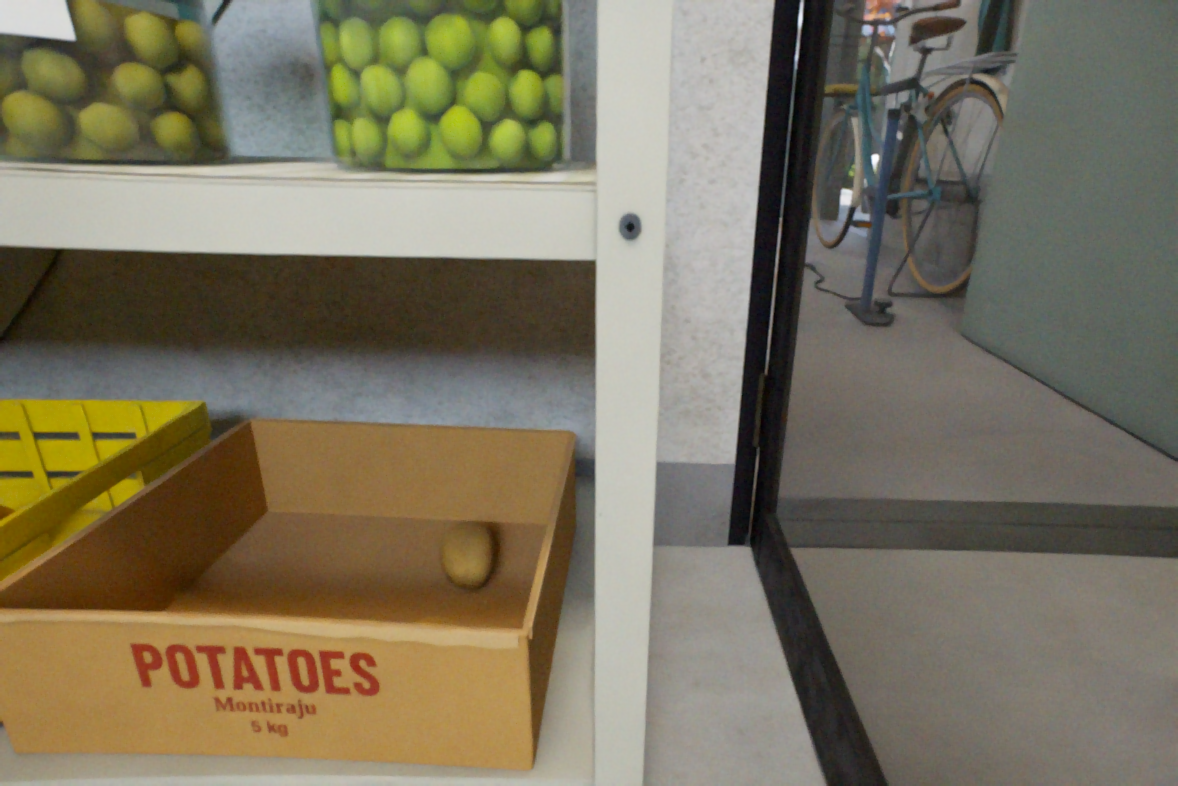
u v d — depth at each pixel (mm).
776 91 631
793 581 617
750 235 680
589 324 715
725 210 671
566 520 571
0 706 406
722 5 606
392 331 719
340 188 280
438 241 287
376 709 395
